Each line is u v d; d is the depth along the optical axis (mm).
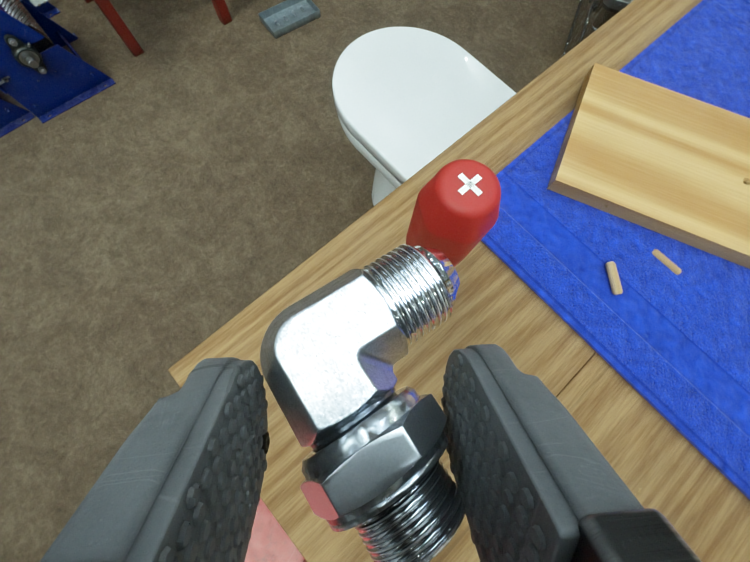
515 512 56
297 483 263
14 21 1031
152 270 1105
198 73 1335
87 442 959
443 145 758
